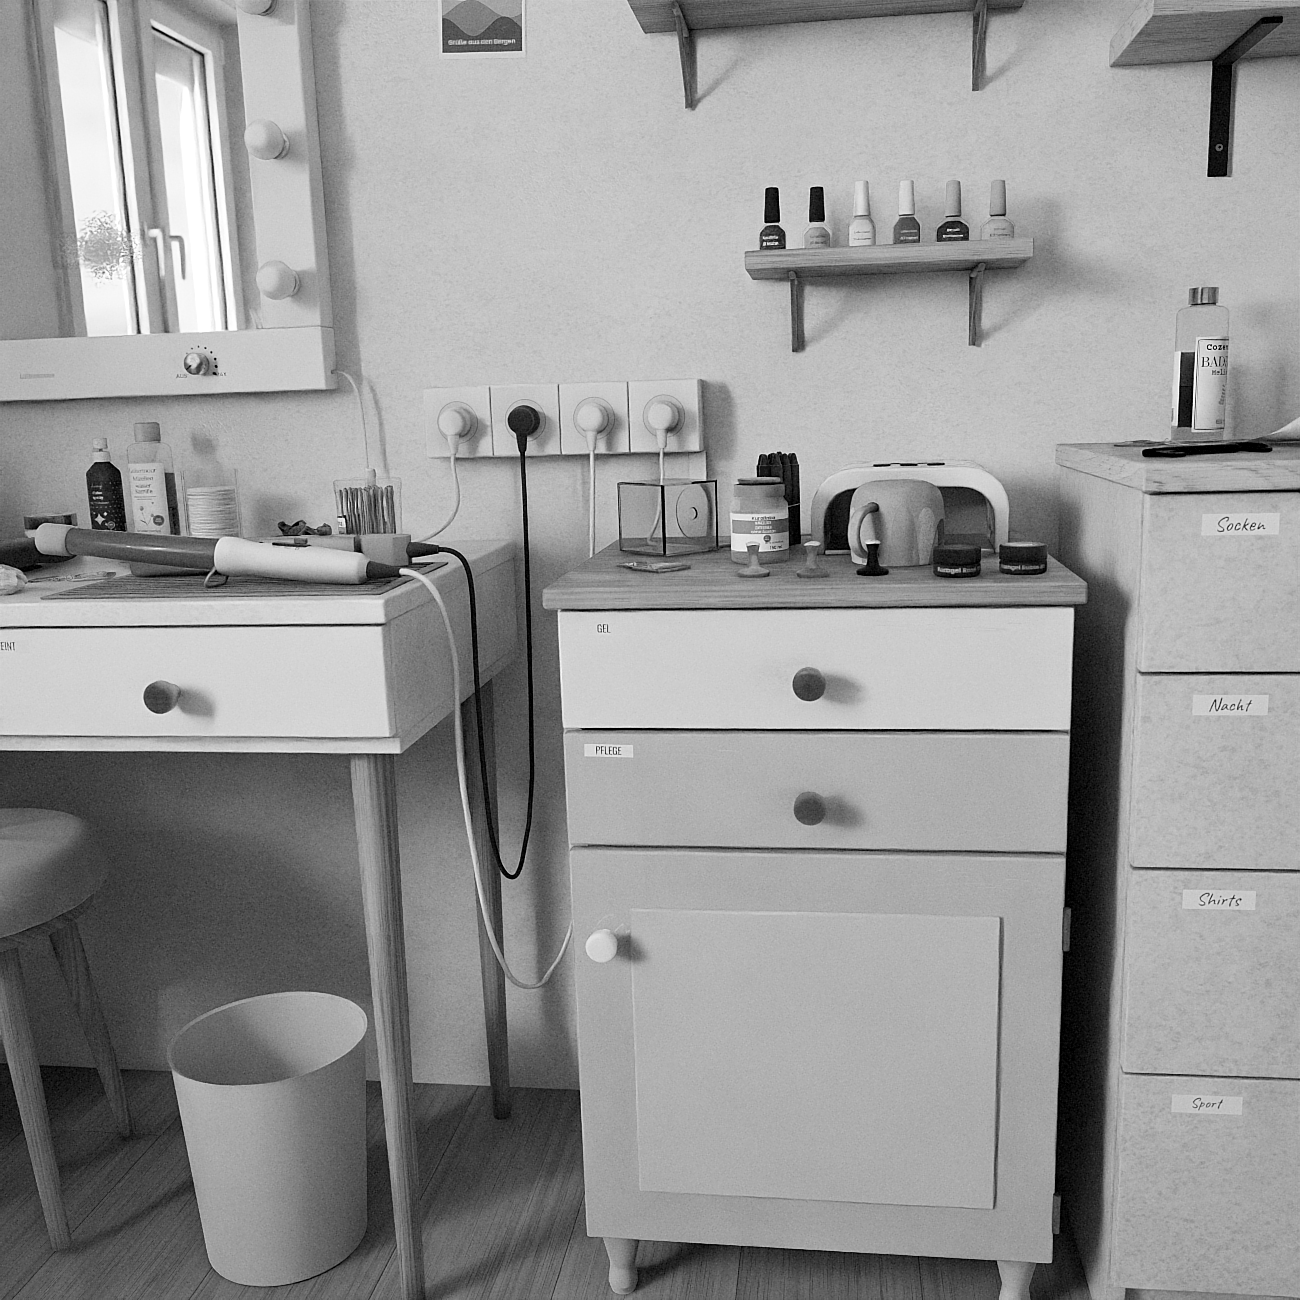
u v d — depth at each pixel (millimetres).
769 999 1224
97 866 1475
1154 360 1481
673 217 1523
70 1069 1861
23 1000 1414
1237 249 1446
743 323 1536
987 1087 1211
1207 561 1088
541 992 1744
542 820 1695
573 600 1165
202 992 1816
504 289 1566
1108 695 1238
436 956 1755
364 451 1604
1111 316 1478
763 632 1159
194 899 1788
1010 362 1503
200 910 1791
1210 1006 1164
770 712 1173
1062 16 1424
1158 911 1153
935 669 1145
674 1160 1271
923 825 1174
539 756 1678
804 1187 1257
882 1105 1229
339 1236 1409
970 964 1190
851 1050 1223
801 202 1500
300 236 1542
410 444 1620
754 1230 1279
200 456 1661
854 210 1422
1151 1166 1201
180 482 1671
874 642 1147
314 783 1729
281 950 1785
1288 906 1136
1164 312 1470
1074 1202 1422
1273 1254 1202
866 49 1458
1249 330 1461
